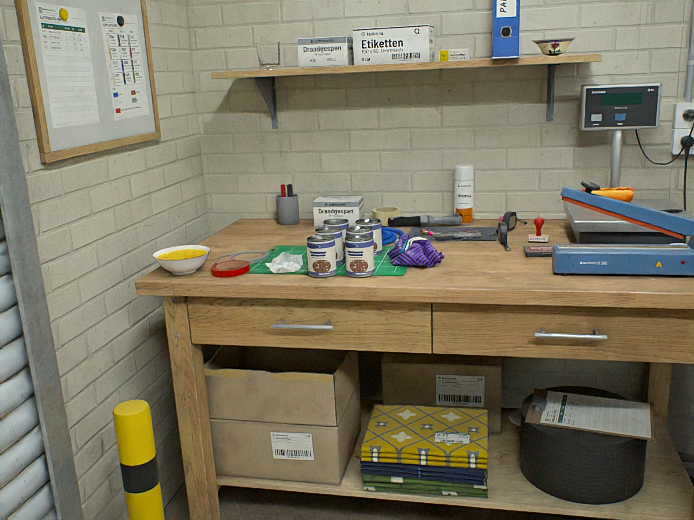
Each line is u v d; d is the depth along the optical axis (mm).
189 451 2025
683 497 1929
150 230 2197
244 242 2224
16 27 1574
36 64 1617
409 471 1983
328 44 2147
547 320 1698
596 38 2183
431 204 2437
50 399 1574
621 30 2162
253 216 2588
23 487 1541
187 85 2445
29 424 1557
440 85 2320
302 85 2416
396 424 2107
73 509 1665
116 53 1965
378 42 2127
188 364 1944
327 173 2484
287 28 2373
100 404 1930
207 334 1907
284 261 1909
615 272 1695
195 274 1887
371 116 2396
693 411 2446
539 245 2024
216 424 2087
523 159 2330
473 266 1843
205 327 1902
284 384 2001
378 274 1801
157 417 2258
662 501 1916
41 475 1599
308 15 2347
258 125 2488
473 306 1727
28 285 1495
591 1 2157
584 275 1723
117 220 2004
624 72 2193
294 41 2380
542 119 2283
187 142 2451
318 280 1782
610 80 2208
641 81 2190
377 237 1964
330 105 2415
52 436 1582
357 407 2299
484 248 2018
